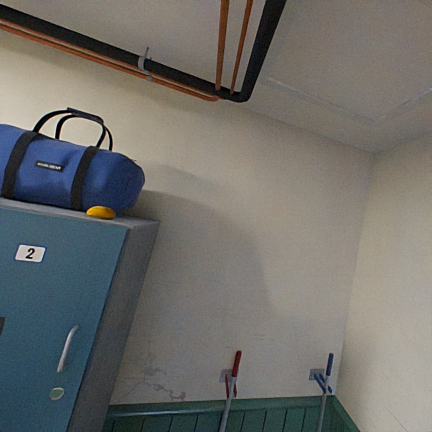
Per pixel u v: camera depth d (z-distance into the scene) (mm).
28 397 612
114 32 948
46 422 621
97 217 743
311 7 676
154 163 1190
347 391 1351
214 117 1304
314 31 754
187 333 1192
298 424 1355
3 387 597
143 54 1054
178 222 1210
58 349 638
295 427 1348
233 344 1263
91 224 680
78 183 798
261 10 718
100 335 682
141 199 1160
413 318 1077
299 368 1378
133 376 1104
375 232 1450
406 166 1341
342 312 1496
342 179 1558
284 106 1259
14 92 1024
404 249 1216
